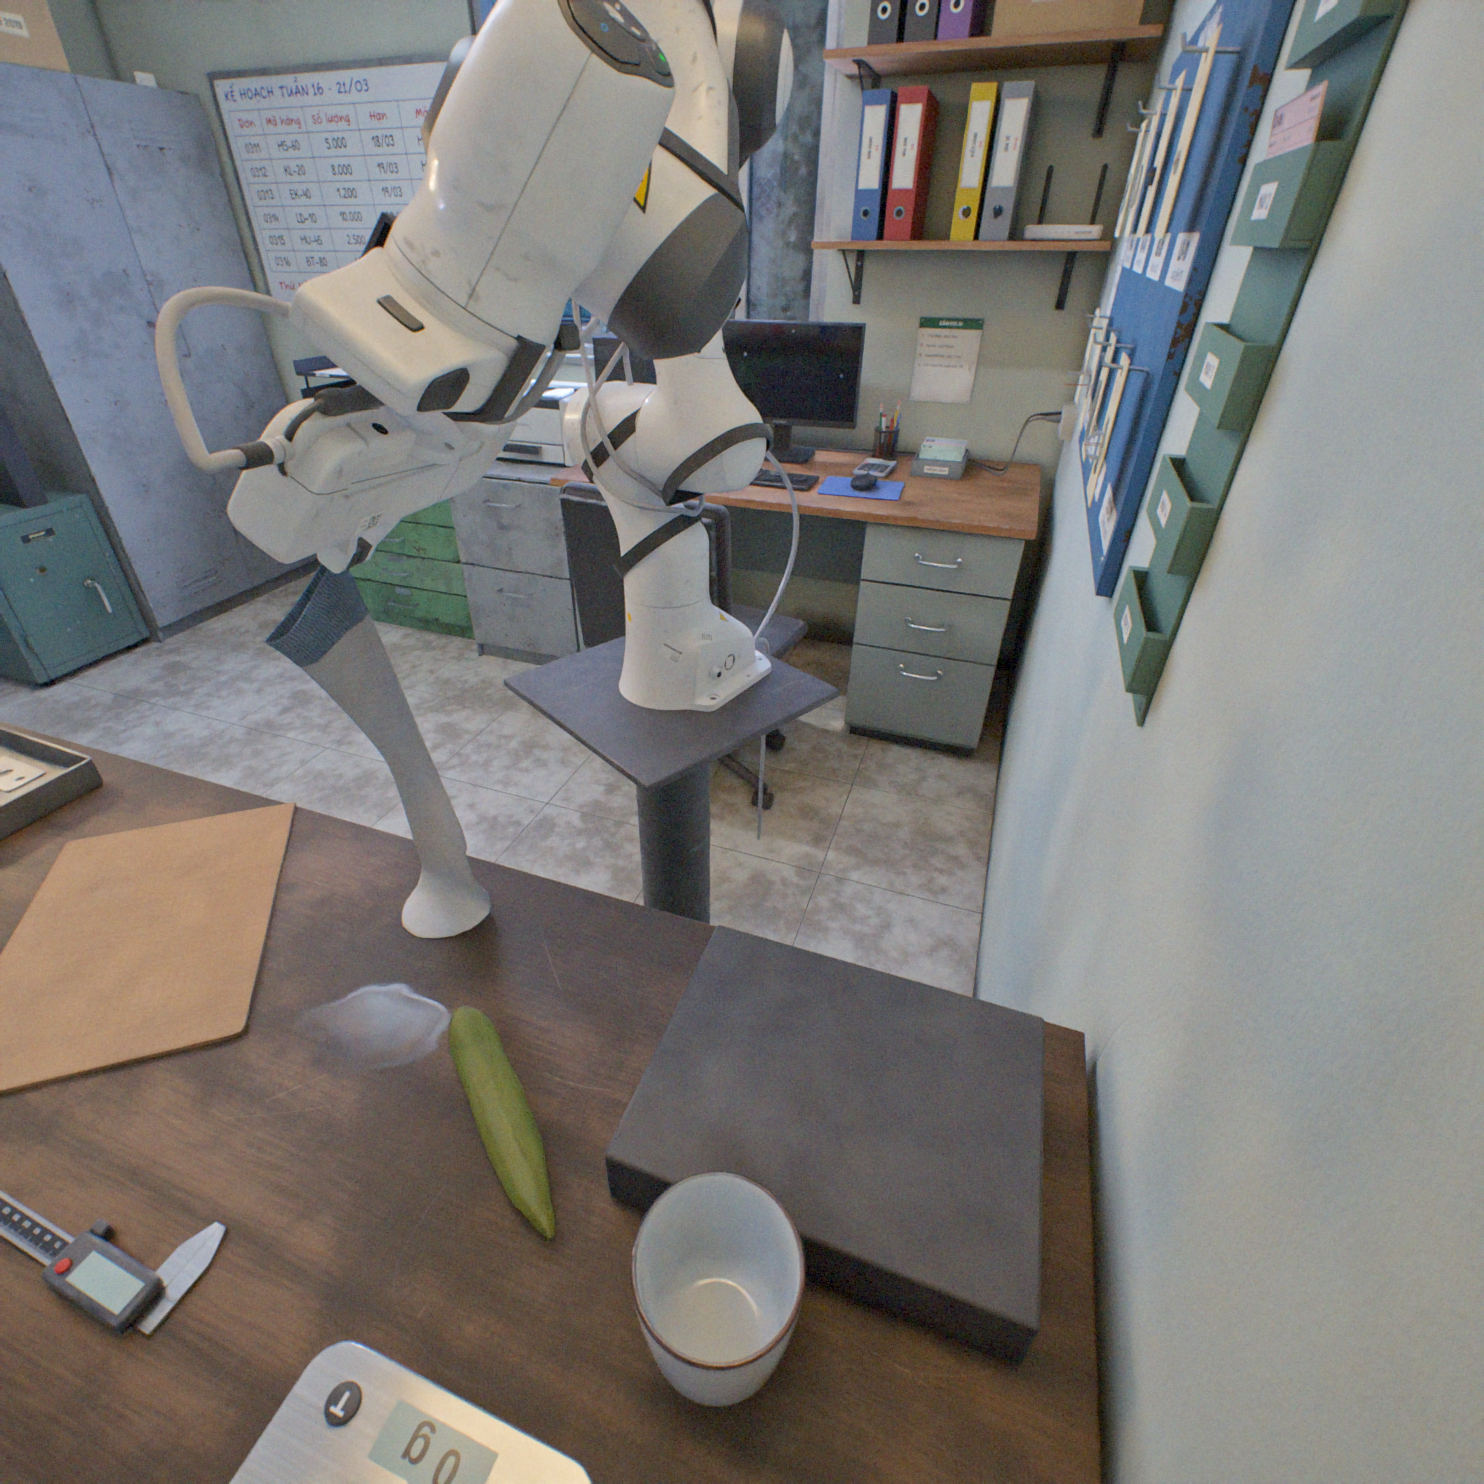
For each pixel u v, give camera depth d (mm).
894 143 1935
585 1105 541
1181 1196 376
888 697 2320
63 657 2741
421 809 621
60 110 2393
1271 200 500
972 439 2490
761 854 2009
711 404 811
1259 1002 337
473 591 2771
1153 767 588
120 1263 446
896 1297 423
